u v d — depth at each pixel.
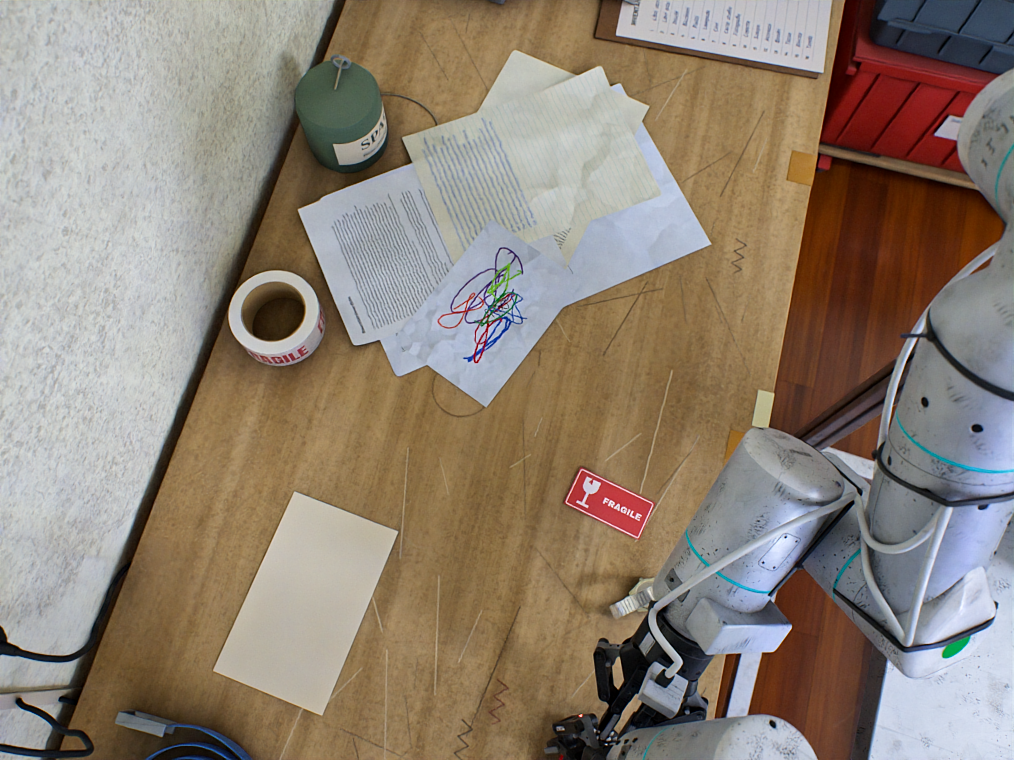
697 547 0.821
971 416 0.629
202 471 1.093
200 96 0.986
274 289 1.135
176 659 1.028
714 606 0.806
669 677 0.804
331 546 1.067
